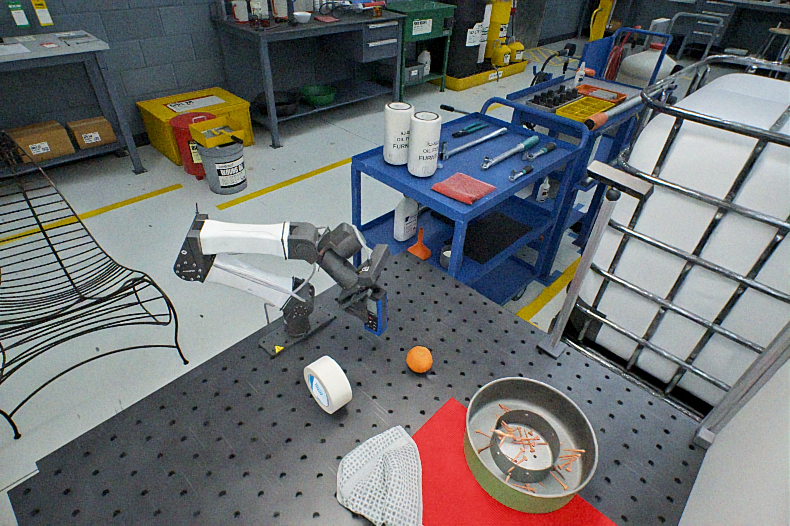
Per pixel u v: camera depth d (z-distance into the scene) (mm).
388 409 975
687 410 1712
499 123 2049
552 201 2820
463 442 916
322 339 1128
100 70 2840
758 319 1416
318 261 985
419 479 843
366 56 4008
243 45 3883
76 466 847
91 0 3002
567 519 805
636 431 962
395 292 1283
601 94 2275
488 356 1107
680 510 830
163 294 1689
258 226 946
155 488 821
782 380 734
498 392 965
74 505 791
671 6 7365
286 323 1097
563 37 7917
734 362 1526
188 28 3508
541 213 2090
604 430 960
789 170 1219
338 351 1099
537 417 914
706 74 1904
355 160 1640
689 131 1362
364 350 1105
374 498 790
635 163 1508
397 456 842
